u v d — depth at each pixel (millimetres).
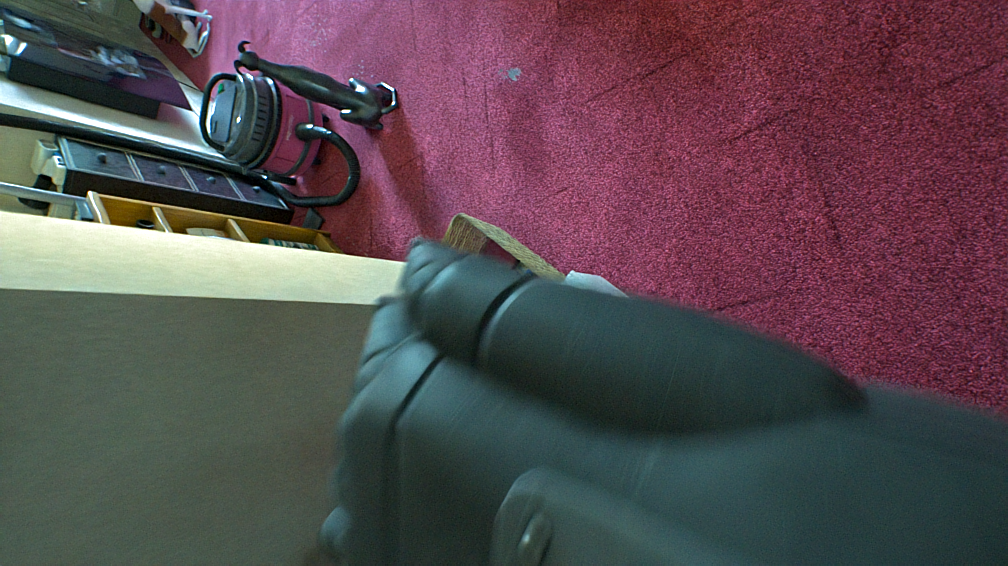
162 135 2058
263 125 1791
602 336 57
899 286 874
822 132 963
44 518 460
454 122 1593
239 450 571
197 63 2993
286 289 523
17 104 1685
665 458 51
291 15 2311
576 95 1315
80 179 1621
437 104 1649
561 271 1306
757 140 1034
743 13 1069
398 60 1793
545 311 61
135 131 1960
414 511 65
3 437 400
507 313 63
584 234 1271
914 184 871
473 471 59
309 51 2187
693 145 1115
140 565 567
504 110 1466
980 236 814
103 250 438
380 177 1810
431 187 1638
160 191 1788
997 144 810
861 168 920
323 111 2081
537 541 52
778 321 986
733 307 1040
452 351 67
